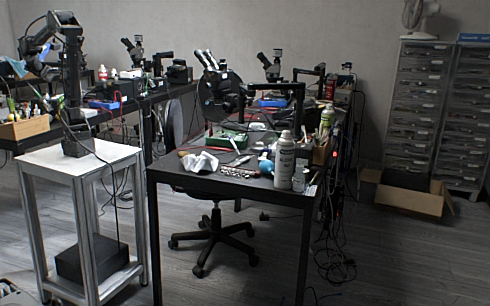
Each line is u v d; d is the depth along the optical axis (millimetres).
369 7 3117
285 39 3427
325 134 1651
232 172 1427
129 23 3914
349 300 1849
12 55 4523
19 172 1536
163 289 1883
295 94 1820
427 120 2853
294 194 1289
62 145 1553
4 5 4339
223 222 2528
